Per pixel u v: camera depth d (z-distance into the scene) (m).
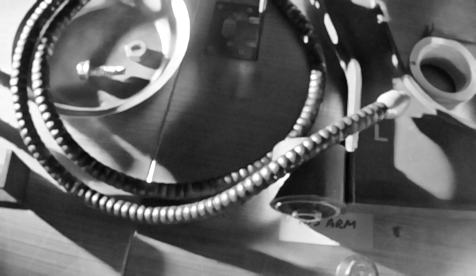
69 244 0.353
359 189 0.338
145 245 0.354
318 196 0.315
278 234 0.360
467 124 0.353
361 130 0.331
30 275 0.342
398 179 0.341
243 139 0.391
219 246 0.355
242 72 0.417
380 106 0.338
